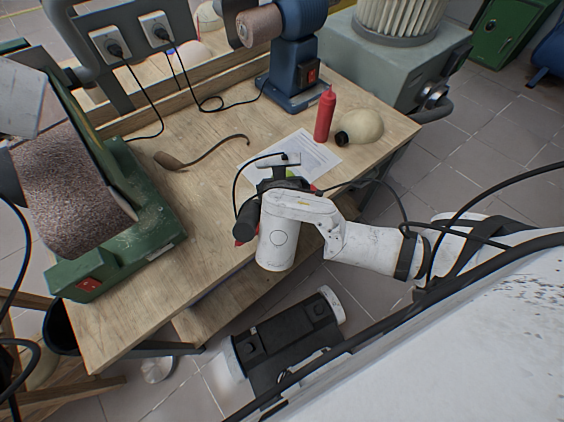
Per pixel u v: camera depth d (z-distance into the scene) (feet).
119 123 2.781
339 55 3.638
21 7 10.542
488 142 6.400
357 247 1.125
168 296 1.989
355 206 4.840
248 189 2.514
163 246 2.077
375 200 5.525
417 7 2.904
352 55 3.467
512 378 0.167
